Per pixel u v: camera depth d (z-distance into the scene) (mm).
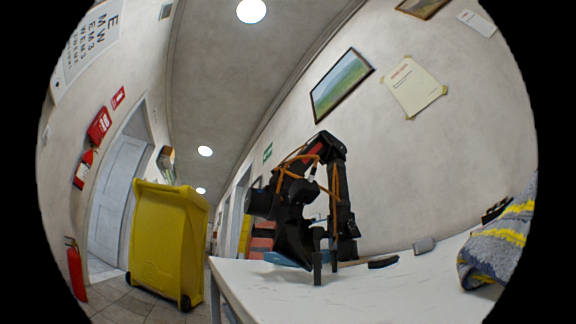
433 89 374
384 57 618
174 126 2454
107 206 1120
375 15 673
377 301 84
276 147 1683
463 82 242
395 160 515
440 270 86
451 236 244
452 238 214
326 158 542
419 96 437
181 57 1377
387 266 222
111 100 618
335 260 281
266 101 2151
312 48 1443
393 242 425
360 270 250
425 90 409
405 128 493
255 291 151
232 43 1362
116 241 1023
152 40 778
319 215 818
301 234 263
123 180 1447
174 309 735
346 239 389
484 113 178
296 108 1489
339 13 1037
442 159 338
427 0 234
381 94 626
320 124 1050
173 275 914
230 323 819
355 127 752
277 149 1641
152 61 999
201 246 1478
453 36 210
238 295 128
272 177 396
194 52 1366
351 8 937
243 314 96
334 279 210
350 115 803
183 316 681
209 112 2264
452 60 264
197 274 1263
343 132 827
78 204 329
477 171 210
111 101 623
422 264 144
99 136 556
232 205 3159
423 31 361
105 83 459
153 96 1397
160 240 1064
